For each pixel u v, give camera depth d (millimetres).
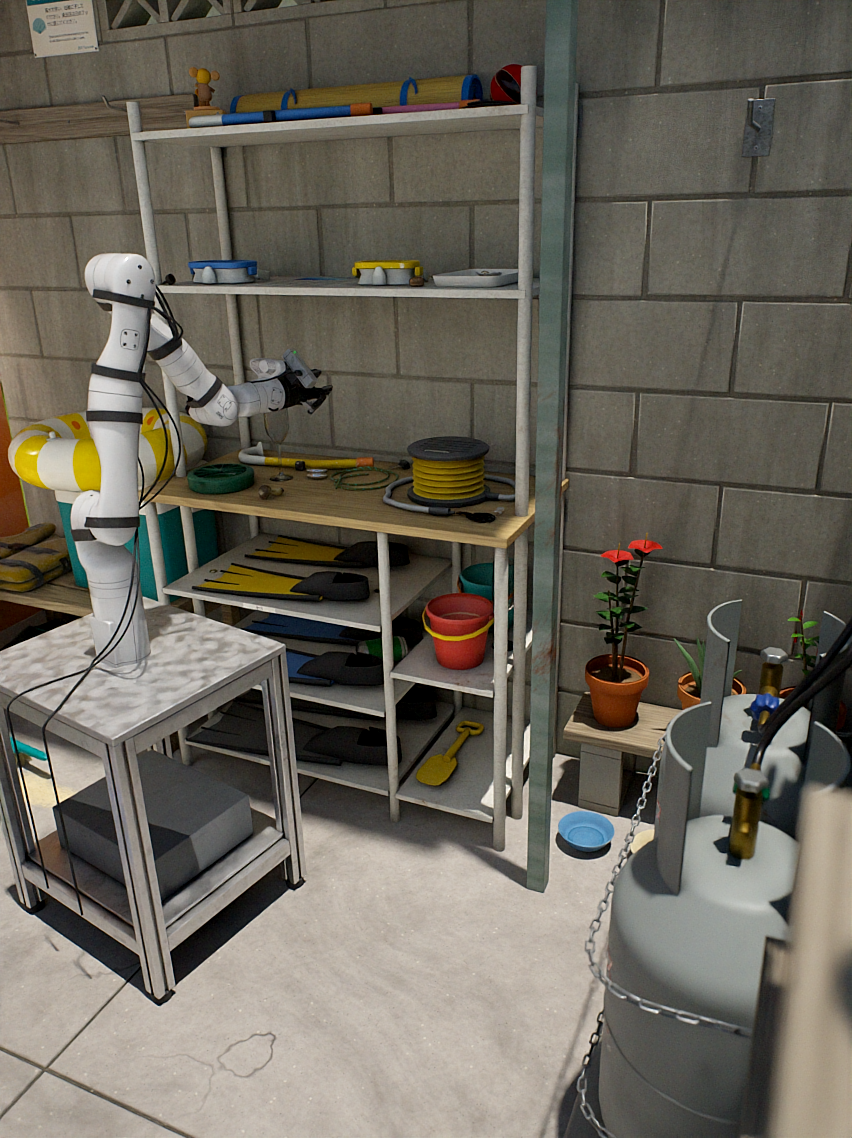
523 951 1790
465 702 2503
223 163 2227
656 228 1869
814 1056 256
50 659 1732
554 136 1393
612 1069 1248
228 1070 1556
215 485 2077
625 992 1098
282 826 1916
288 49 2058
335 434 2369
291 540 2496
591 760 2148
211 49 2135
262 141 2065
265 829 1930
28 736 2578
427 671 2011
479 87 1896
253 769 2398
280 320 2317
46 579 2543
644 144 1824
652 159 1827
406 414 2262
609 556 2075
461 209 2023
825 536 1946
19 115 2403
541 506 1621
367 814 2208
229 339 2402
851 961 287
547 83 1370
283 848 1898
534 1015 1647
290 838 1909
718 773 1401
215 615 2780
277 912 1905
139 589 1689
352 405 2317
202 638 1802
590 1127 1398
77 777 2383
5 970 1776
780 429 1908
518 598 1955
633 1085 1196
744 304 1851
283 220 2214
